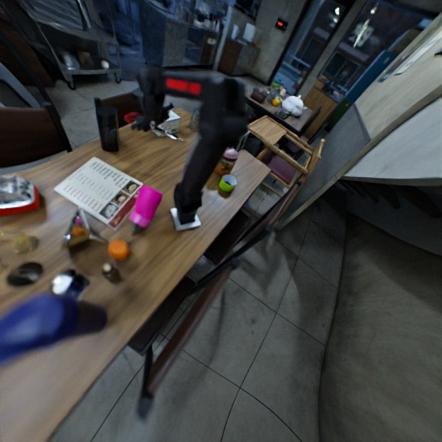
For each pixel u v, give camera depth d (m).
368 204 1.922
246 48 3.607
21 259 0.385
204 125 0.305
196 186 0.460
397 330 0.912
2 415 0.286
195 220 0.617
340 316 1.330
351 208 2.270
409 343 0.851
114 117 0.576
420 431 0.734
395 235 1.280
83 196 0.536
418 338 0.840
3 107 0.468
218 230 0.650
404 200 1.410
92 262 0.450
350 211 2.250
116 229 0.526
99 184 0.580
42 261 0.398
